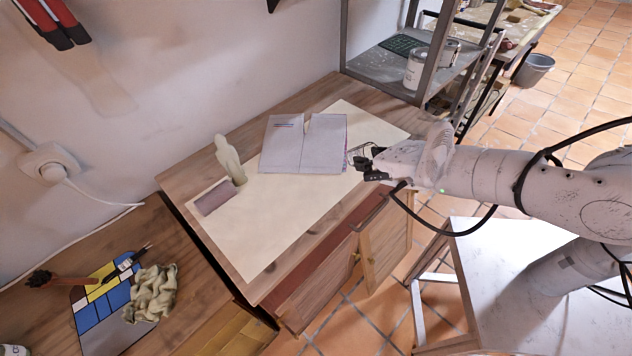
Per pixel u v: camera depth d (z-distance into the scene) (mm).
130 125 638
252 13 707
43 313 563
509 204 290
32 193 569
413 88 916
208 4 617
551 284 611
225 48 705
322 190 676
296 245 584
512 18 1388
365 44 1157
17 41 439
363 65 1056
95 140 601
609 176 208
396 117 852
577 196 223
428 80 823
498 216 1538
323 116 862
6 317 562
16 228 583
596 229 218
